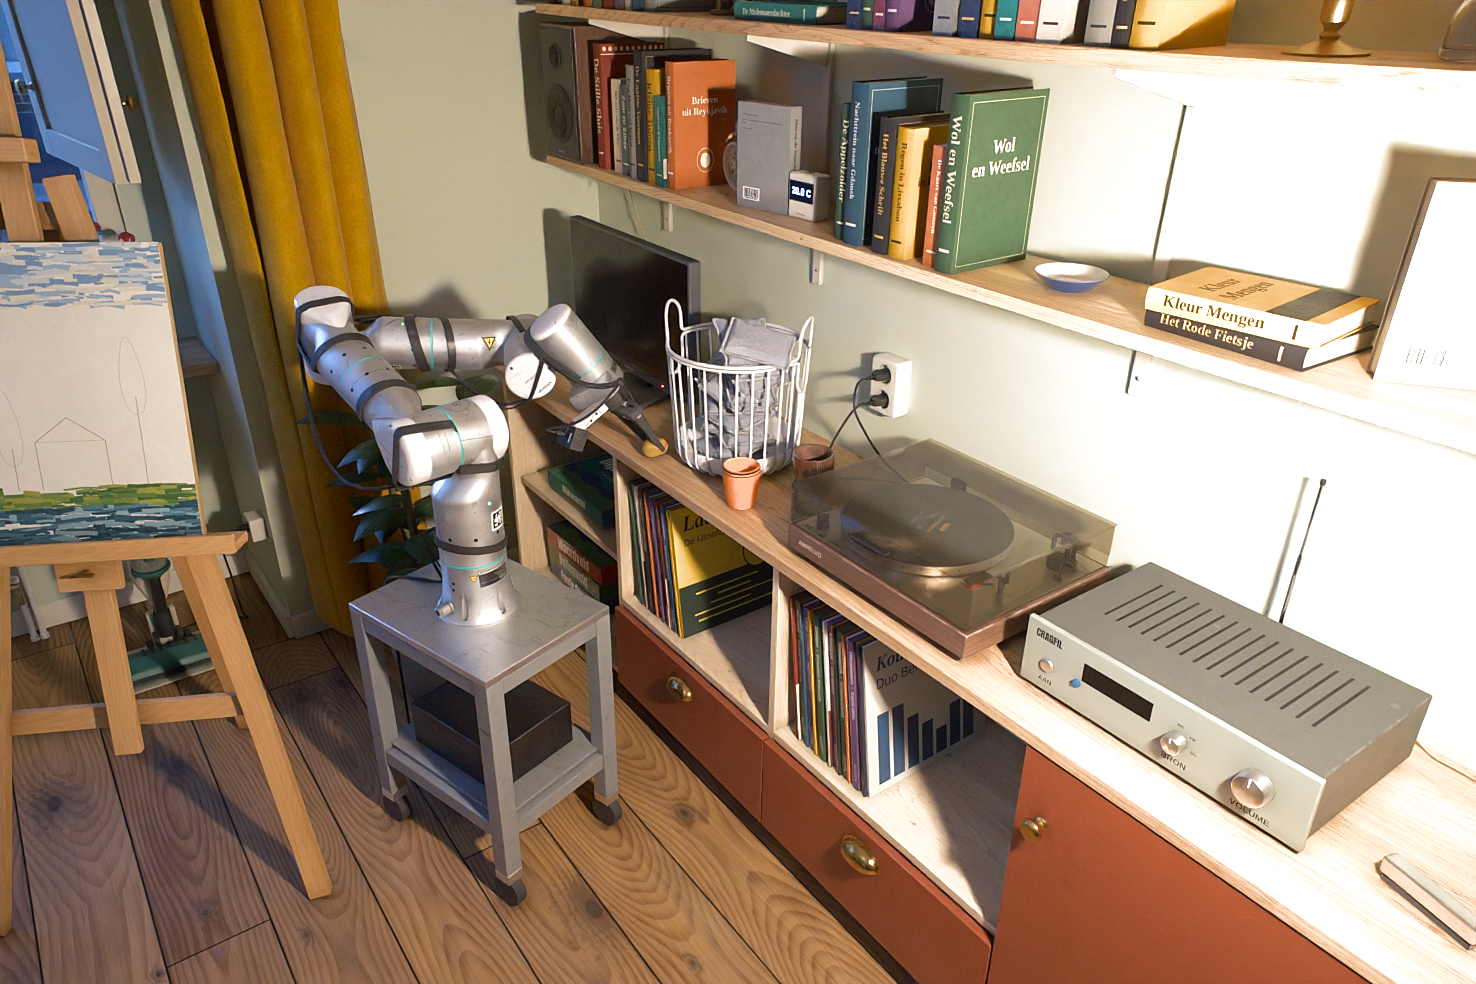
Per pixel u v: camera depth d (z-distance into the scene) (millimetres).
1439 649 1416
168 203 2683
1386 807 1338
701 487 2119
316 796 2355
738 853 2216
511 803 1978
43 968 1964
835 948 2008
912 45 1568
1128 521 1762
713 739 2269
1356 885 1224
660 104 2182
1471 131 1239
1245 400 1540
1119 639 1457
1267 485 1547
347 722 2581
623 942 2014
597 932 2034
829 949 2006
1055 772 1441
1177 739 1335
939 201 1633
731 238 2478
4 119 1640
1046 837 1490
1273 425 1516
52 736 2532
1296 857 1260
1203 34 1325
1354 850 1272
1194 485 1644
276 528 2755
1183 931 1332
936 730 1993
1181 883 1313
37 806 2327
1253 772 1262
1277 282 1393
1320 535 1503
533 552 3032
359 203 2391
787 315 2378
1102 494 1791
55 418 1739
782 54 2166
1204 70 1225
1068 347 1769
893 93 1723
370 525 2366
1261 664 1411
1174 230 1549
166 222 2743
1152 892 1356
